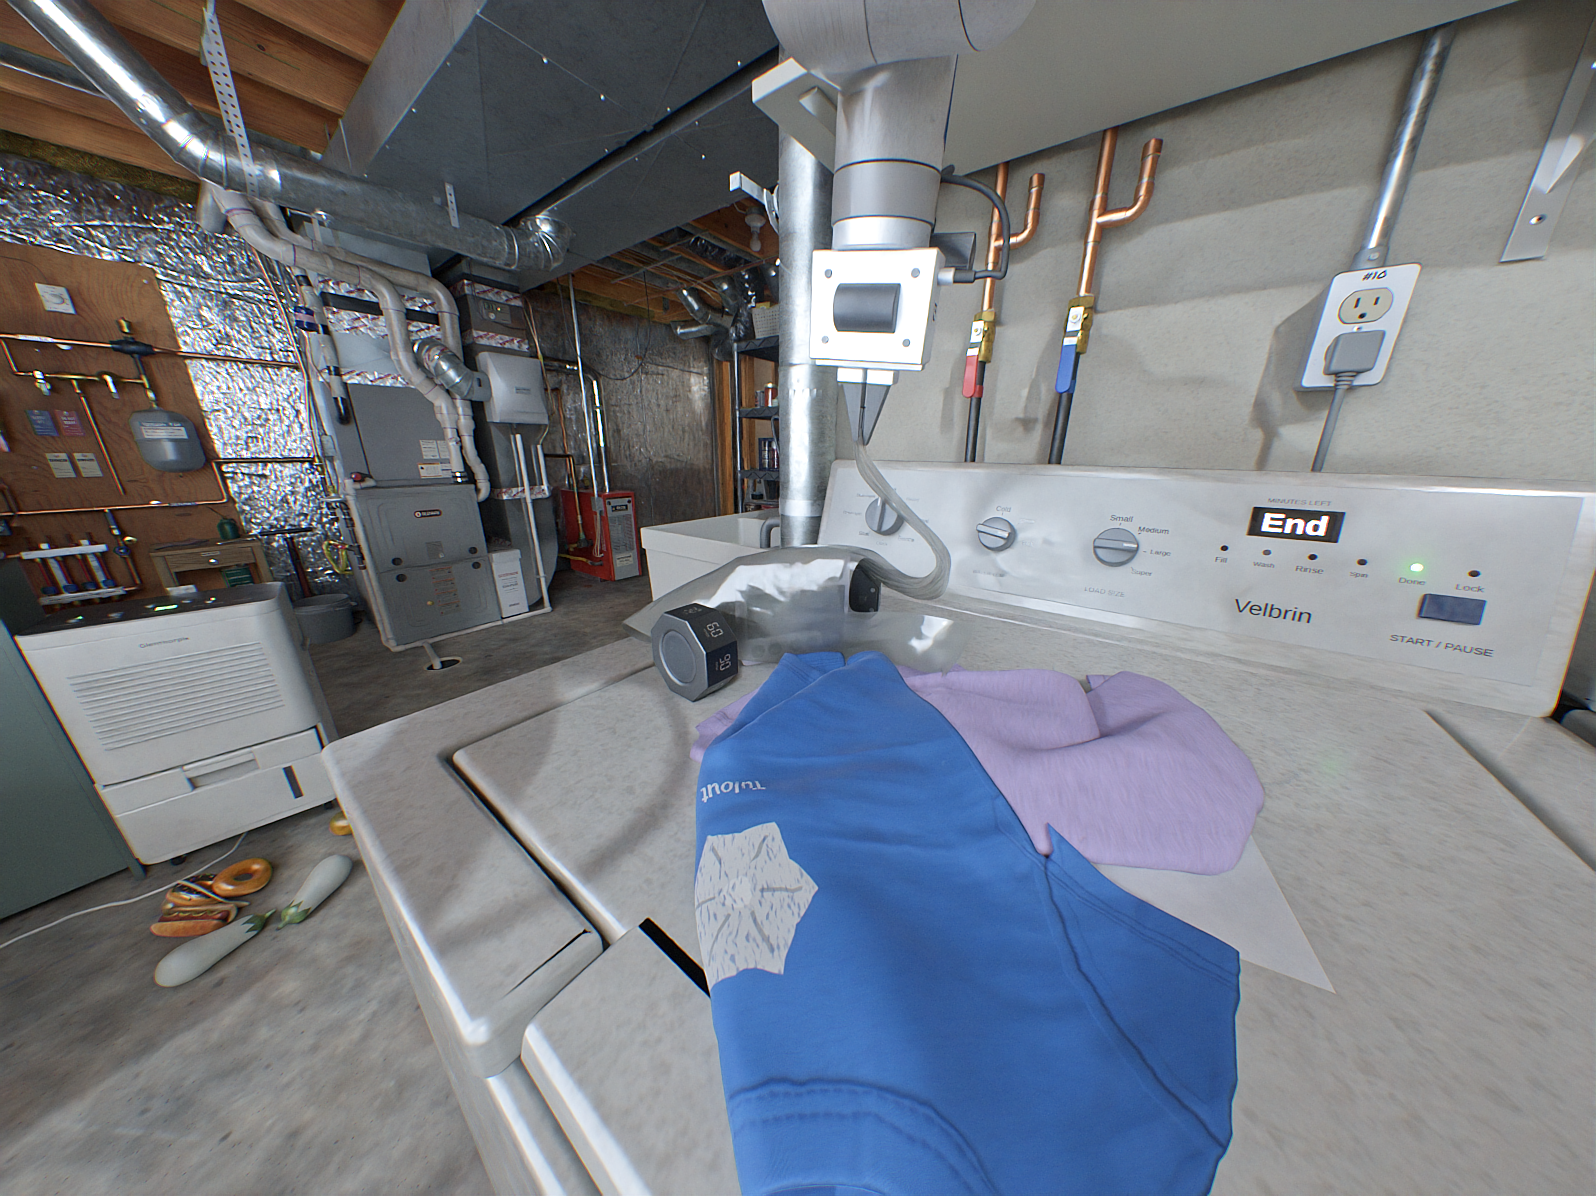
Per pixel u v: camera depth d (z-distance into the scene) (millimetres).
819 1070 127
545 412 2774
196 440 2285
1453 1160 121
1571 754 291
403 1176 693
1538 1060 141
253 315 2470
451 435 2574
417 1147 723
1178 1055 140
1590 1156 121
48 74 1498
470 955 168
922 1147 112
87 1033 847
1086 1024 148
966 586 569
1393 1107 131
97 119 1700
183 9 1375
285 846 1269
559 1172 135
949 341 706
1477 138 404
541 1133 143
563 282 3498
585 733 302
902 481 624
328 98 1650
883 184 293
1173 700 305
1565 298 398
